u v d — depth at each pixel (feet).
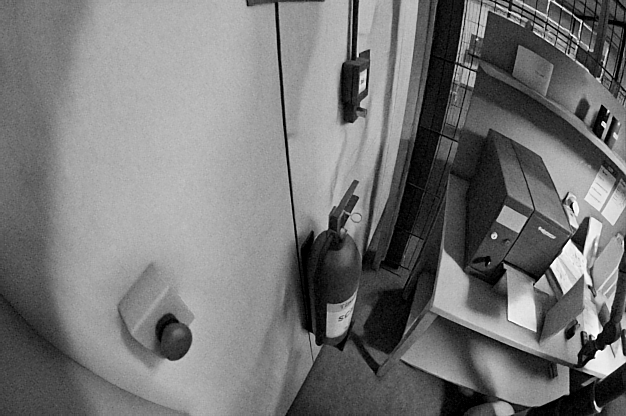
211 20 0.590
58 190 0.289
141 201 0.577
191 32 0.544
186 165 0.719
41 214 0.241
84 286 0.399
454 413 3.283
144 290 0.586
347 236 1.839
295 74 1.140
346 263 1.704
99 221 0.438
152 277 0.622
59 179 0.287
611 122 0.950
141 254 0.613
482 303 1.806
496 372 2.862
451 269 2.094
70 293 0.346
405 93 5.046
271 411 2.610
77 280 0.373
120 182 0.487
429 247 3.924
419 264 4.289
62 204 0.307
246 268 1.266
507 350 3.076
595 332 1.140
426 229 6.625
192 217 0.811
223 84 0.754
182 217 0.763
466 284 1.965
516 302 1.434
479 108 2.428
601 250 1.738
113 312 0.515
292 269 1.891
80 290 0.384
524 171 1.638
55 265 0.294
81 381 0.309
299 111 1.297
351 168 2.599
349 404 3.698
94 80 0.317
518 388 2.520
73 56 0.231
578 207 1.922
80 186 0.358
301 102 1.284
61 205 0.304
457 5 2.117
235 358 1.392
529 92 1.498
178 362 0.870
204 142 0.766
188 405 0.979
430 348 3.407
